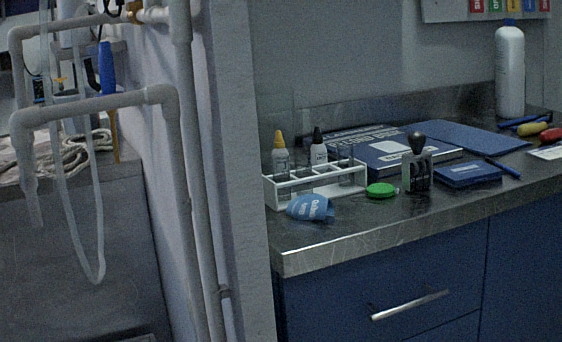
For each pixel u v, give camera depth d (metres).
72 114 0.745
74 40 1.213
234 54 0.672
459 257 0.975
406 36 1.386
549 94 1.663
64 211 1.260
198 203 0.747
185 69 0.695
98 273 1.330
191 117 0.714
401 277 0.928
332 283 0.870
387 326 0.944
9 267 1.229
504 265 1.037
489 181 1.005
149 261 1.379
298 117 1.300
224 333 0.815
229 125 0.692
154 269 1.390
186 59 0.692
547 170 1.035
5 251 1.217
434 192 0.975
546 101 1.664
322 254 0.824
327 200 0.896
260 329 0.785
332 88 1.336
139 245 1.359
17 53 0.961
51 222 1.252
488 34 1.498
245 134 0.704
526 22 1.551
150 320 1.419
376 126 1.358
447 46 1.447
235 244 0.735
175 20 0.674
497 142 1.213
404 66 1.405
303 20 1.263
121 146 1.421
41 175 1.228
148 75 1.062
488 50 1.511
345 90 1.352
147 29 1.004
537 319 1.141
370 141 1.238
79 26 1.003
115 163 1.212
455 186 0.981
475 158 1.137
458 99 1.484
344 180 1.067
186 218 0.853
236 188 0.717
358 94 1.369
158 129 1.060
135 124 1.303
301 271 0.816
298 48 1.275
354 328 0.914
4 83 3.172
